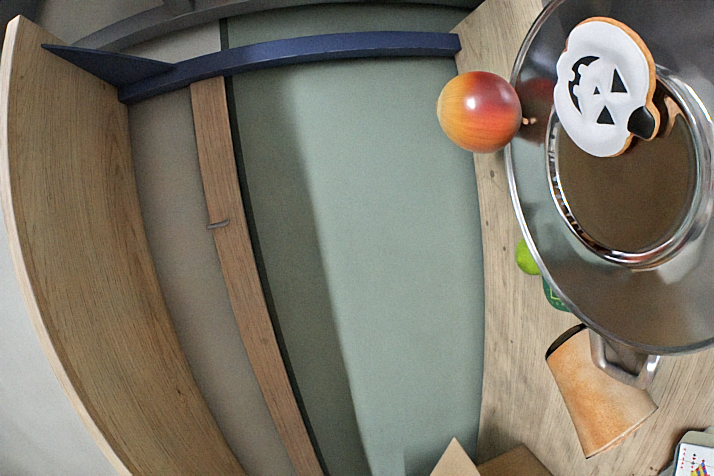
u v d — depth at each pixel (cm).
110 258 27.8
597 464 21.9
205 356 43.1
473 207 47.4
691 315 10.4
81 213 23.3
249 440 46.9
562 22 16.1
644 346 14.3
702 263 9.6
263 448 47.7
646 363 14.2
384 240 45.4
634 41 9.4
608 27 10.4
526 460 34.8
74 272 20.9
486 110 21.8
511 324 42.1
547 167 21.5
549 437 32.3
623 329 16.7
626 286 16.3
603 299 18.8
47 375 37.1
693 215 9.3
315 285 44.5
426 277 47.7
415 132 43.7
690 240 10.2
